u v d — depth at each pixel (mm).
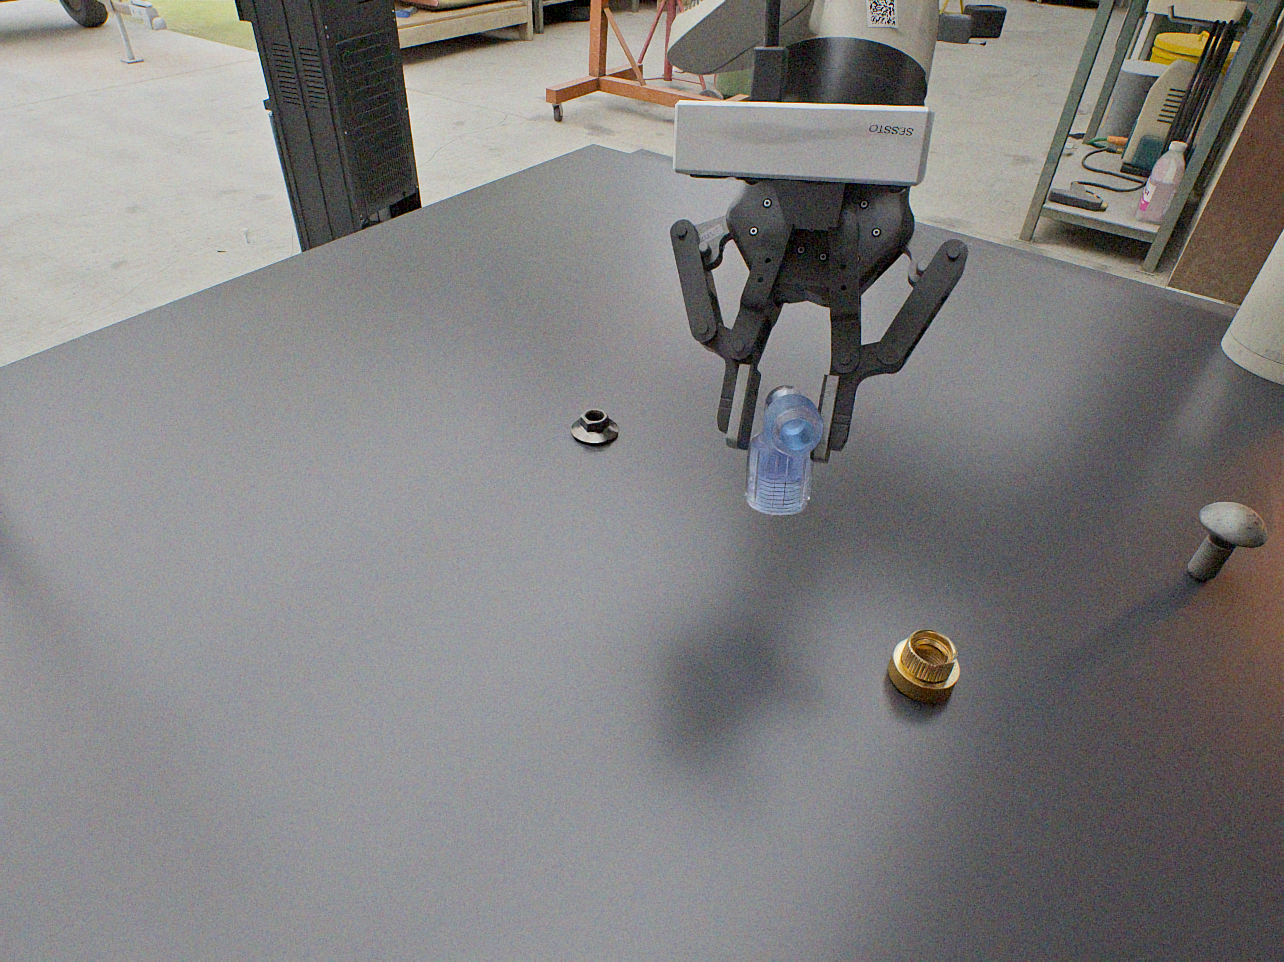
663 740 345
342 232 2370
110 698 350
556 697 359
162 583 402
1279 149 2324
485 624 390
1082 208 2806
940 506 472
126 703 348
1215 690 376
